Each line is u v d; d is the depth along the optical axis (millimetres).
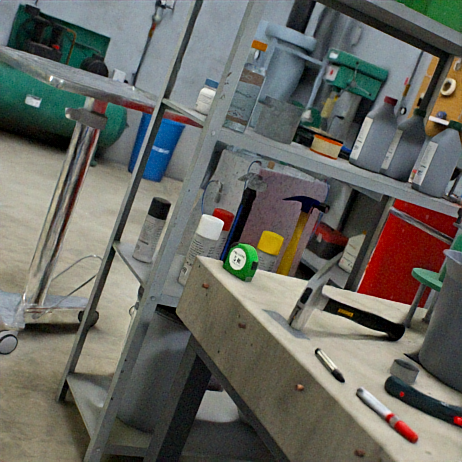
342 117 5965
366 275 2770
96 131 2629
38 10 5807
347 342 1507
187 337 2086
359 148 2351
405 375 1396
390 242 2697
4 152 5568
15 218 4070
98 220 4669
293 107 2139
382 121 2334
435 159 2268
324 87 6092
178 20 6670
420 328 1844
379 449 1089
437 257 2480
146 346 2114
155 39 6644
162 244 1916
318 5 6790
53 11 6224
